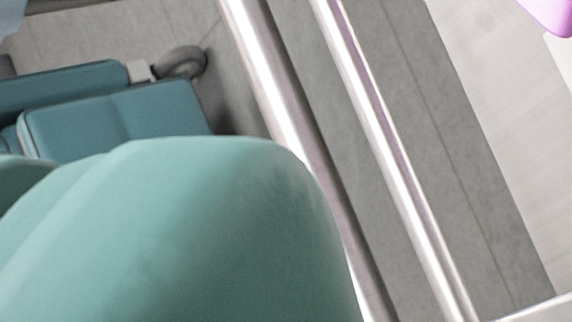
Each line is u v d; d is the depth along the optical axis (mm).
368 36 2039
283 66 516
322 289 69
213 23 2416
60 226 60
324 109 2180
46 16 3020
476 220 1921
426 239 425
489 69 456
